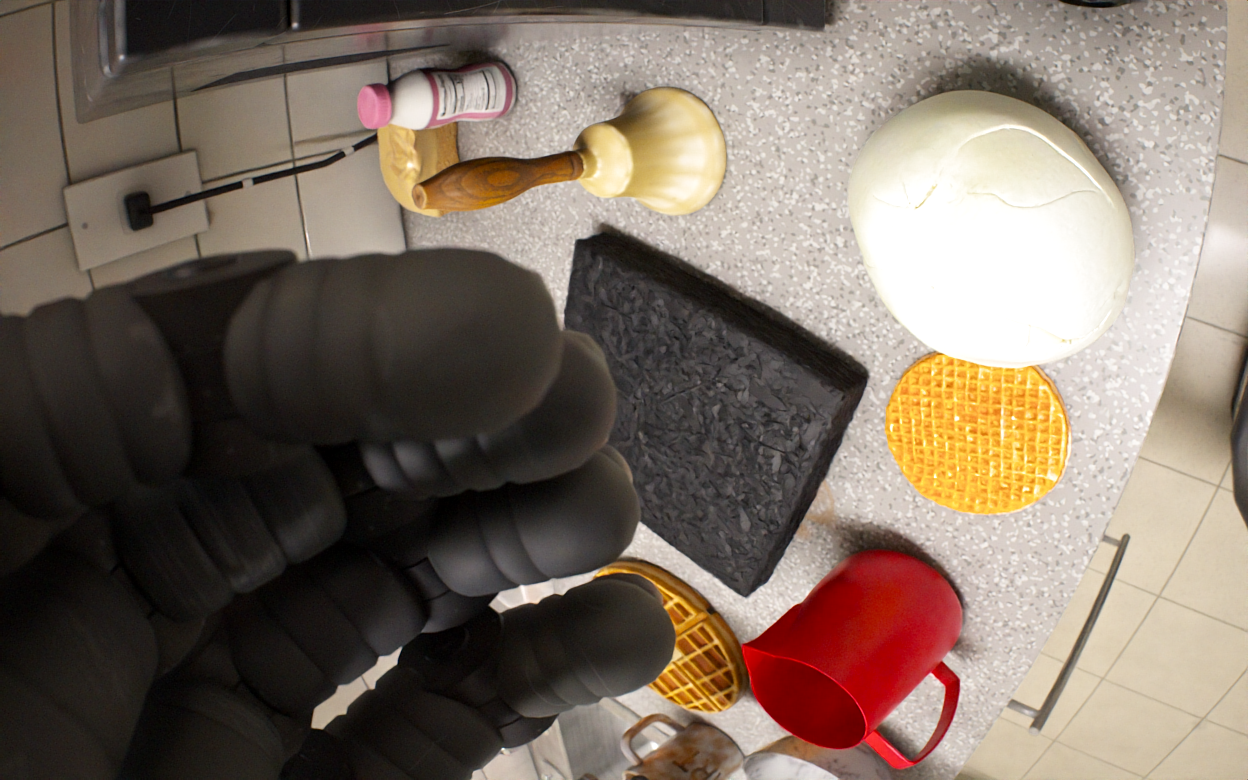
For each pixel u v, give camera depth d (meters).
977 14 0.238
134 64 0.108
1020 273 0.190
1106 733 1.264
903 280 0.219
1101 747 1.282
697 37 0.339
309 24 0.132
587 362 0.055
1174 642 1.088
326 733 0.063
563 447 0.053
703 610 0.528
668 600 0.542
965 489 0.333
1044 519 0.311
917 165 0.202
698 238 0.399
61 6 0.311
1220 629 1.001
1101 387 0.268
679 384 0.417
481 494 0.066
